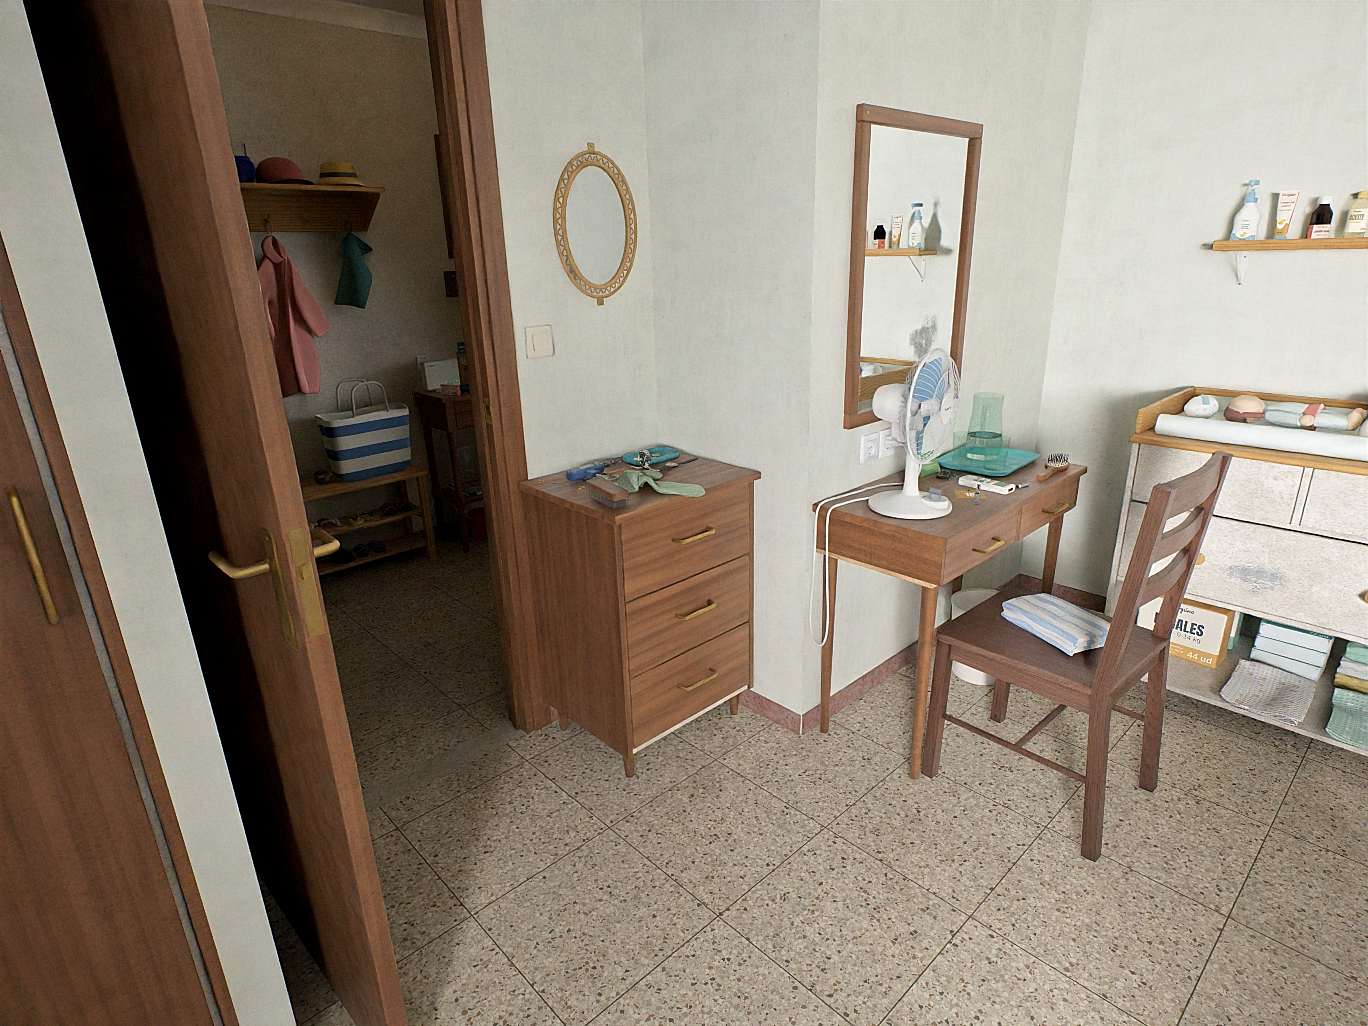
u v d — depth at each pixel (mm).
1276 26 2302
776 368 2097
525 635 2325
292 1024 1400
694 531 2108
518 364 2118
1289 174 2363
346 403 3652
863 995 1550
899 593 2622
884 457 2362
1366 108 2206
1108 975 1578
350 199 3447
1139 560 1619
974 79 2240
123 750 1155
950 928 1696
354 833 1196
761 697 2464
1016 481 2296
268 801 1562
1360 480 1976
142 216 1112
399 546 3785
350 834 1191
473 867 1903
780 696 2411
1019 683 1909
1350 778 2125
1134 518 2395
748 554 2294
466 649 2959
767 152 1946
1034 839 1941
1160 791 2096
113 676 1123
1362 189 2254
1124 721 2403
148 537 1077
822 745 2330
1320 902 1735
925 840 1948
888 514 2027
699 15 1995
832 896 1788
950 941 1665
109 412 1015
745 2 1885
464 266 1983
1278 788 2094
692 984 1584
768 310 2068
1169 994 1534
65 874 1139
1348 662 2358
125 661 1090
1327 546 2060
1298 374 2466
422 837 2007
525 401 2159
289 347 3365
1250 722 2380
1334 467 1995
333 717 1130
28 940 1125
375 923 1259
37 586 1011
